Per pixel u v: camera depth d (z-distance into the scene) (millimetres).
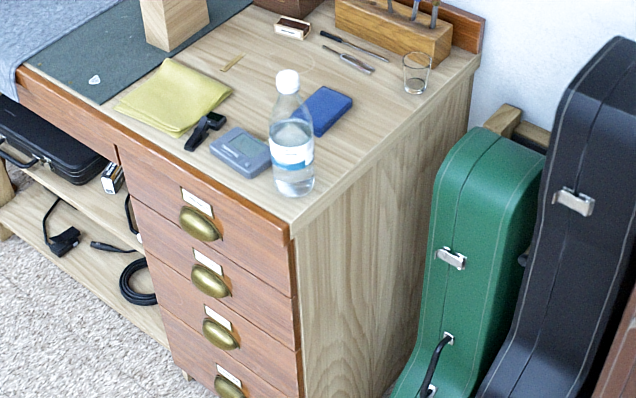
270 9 1662
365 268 1607
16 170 2647
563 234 1227
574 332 1334
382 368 1953
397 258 1715
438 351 1541
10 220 2331
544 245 1267
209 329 1699
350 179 1367
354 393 1878
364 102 1465
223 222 1423
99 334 2200
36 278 2339
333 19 1643
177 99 1480
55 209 2353
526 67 1512
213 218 1435
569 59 1441
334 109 1430
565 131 1089
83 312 2251
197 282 1580
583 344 1336
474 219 1330
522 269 1479
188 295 1711
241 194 1323
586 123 1060
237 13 1669
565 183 1143
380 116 1438
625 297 1303
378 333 1825
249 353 1678
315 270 1440
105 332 2203
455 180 1324
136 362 2136
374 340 1825
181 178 1383
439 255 1428
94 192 1894
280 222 1278
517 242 1372
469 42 1539
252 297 1518
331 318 1587
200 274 1577
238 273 1499
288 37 1607
